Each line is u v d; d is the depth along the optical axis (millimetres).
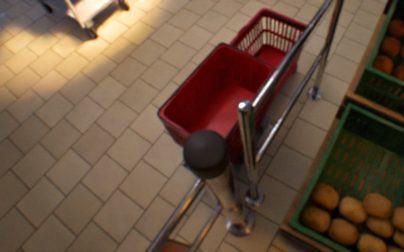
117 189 1414
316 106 1848
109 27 2164
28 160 1447
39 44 2002
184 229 1329
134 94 1800
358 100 899
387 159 966
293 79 1971
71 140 1556
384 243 755
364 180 937
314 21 963
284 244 1324
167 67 1958
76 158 1492
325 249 787
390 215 760
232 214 957
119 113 1703
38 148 1499
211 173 545
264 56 1973
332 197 816
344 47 2193
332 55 2133
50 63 1897
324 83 1967
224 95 1408
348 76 2019
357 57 2138
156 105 1764
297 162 1605
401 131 827
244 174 1539
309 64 2064
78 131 1597
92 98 1751
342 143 1008
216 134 573
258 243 1319
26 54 1931
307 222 786
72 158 1489
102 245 1233
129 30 2156
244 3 2437
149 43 2085
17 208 1284
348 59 2119
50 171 1425
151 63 1970
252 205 1430
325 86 1952
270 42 1965
